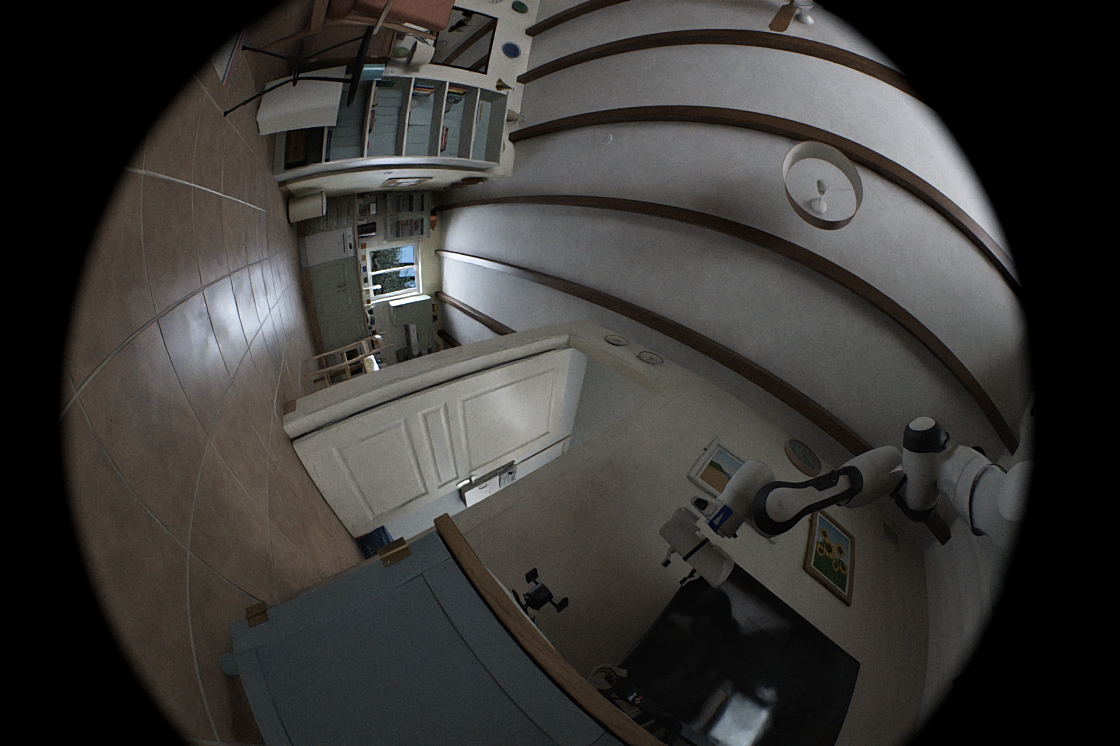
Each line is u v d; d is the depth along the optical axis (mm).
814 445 1306
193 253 233
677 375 1835
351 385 1317
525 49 1305
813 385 1231
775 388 1376
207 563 193
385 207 3138
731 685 304
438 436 1741
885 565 581
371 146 1386
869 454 314
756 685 287
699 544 503
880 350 789
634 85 1101
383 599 270
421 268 4366
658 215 1535
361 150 1331
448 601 285
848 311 902
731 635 398
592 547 806
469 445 1981
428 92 1185
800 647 326
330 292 3060
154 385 144
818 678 237
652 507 946
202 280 311
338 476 1323
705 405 1565
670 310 1884
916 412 630
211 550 221
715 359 1652
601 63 1098
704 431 1351
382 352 4715
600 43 940
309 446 1121
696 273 1614
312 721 103
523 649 267
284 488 768
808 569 675
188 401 267
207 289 349
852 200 579
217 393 416
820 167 627
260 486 566
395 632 240
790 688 250
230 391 503
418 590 292
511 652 246
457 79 1323
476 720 175
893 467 254
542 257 2659
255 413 684
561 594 678
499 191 2721
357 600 253
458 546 341
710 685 315
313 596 234
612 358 1921
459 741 149
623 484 1024
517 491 935
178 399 227
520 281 3060
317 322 3174
